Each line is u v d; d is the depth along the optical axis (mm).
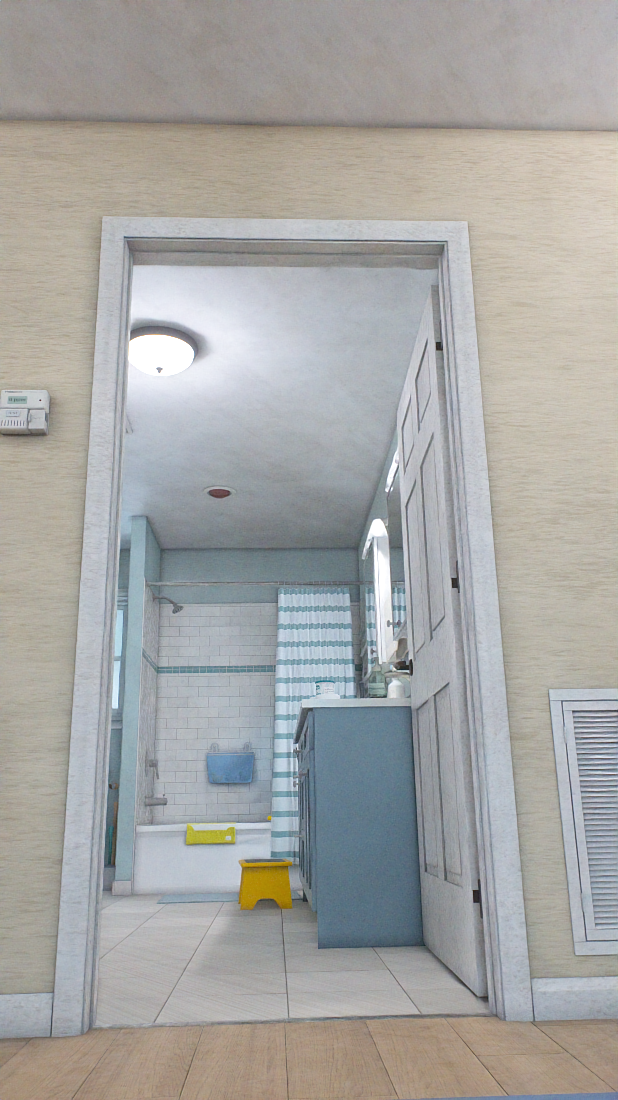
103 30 2299
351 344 3848
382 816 3154
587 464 2343
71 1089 1509
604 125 2650
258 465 5156
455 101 2548
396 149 2617
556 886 2024
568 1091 1444
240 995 2262
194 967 2694
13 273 2433
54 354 2366
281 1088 1488
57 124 2587
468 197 2578
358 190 2568
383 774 3198
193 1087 1504
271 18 2273
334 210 2544
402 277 3375
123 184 2536
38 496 2245
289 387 4223
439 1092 1451
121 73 2431
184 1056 1699
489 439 2351
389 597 4292
